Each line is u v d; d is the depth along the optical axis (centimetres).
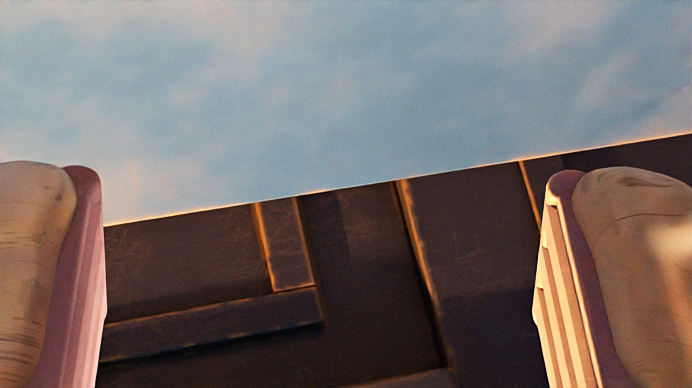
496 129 52.6
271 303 118.0
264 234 120.6
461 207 119.8
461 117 51.9
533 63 50.6
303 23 47.4
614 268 16.1
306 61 48.6
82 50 46.6
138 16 46.0
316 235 121.3
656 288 15.9
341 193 122.9
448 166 53.6
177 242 121.2
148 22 46.3
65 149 49.6
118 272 120.1
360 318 118.2
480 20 48.7
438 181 120.8
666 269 16.2
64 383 15.2
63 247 16.2
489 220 119.3
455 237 118.7
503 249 118.2
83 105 48.3
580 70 51.2
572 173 17.3
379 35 48.4
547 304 17.2
